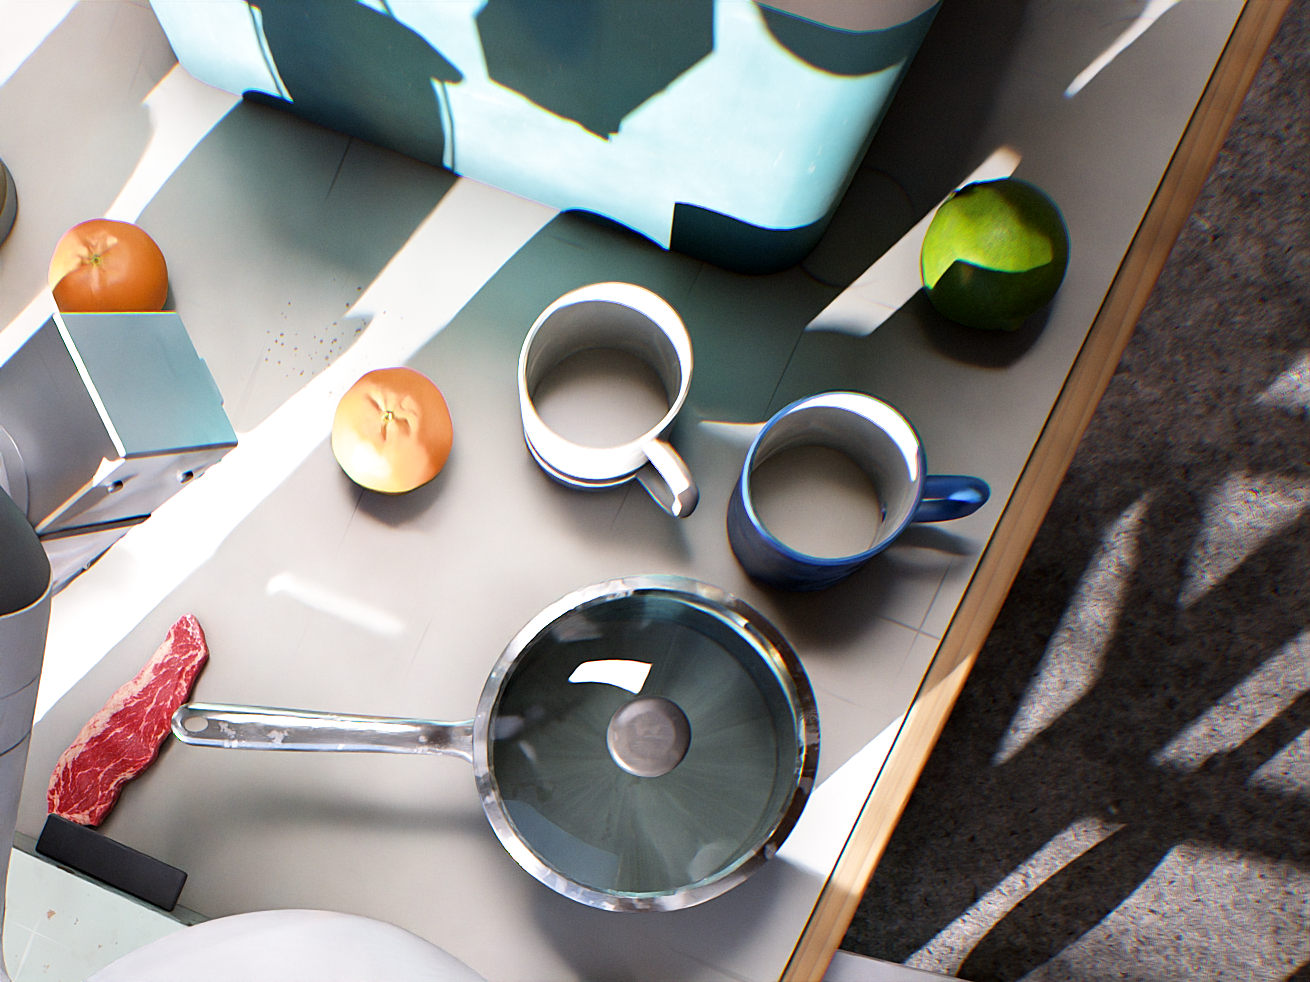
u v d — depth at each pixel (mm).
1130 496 1493
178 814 811
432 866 787
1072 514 1503
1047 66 719
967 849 1533
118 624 814
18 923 730
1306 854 1476
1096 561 1501
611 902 685
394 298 780
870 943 1554
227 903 808
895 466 696
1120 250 716
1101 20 714
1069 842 1515
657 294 756
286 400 792
